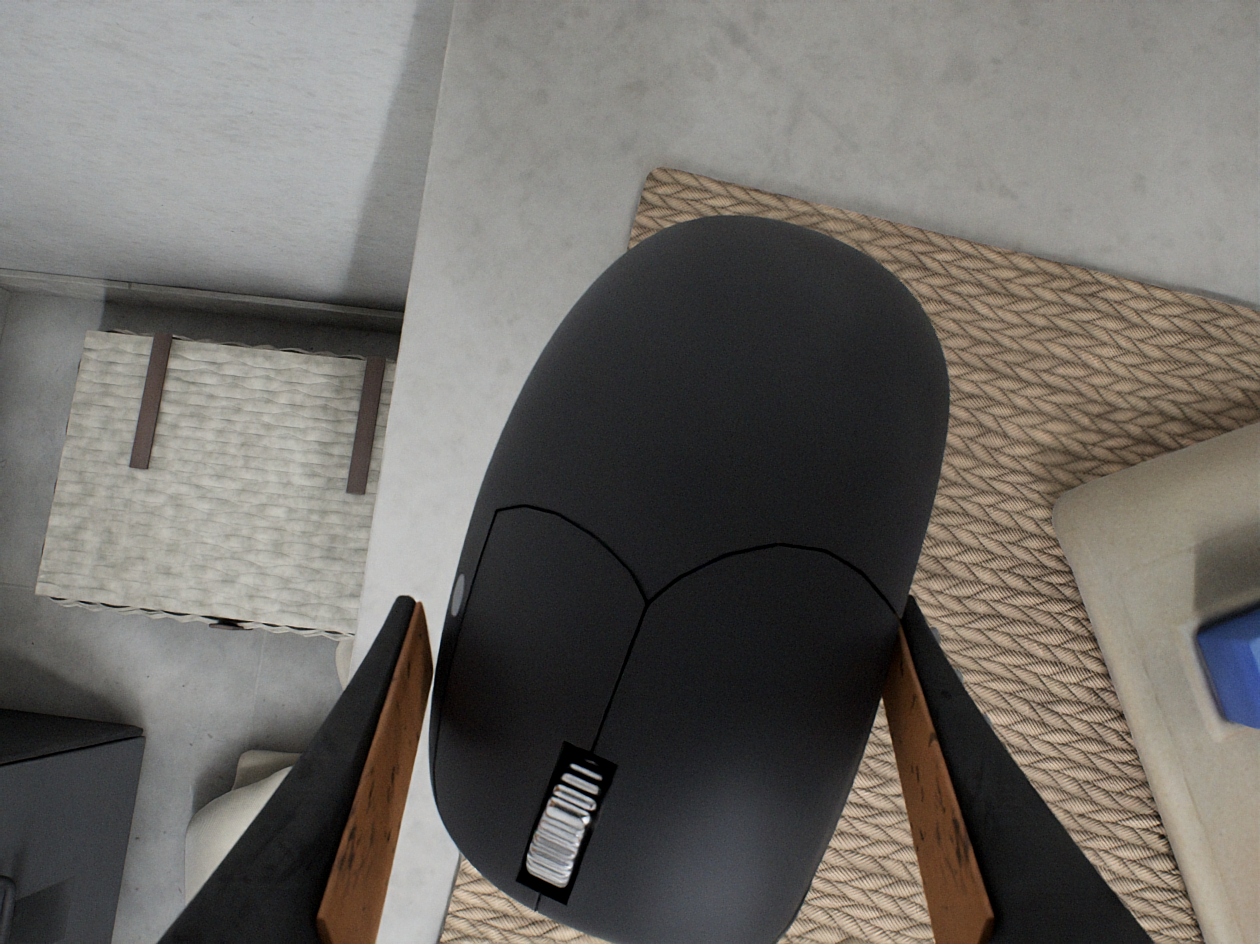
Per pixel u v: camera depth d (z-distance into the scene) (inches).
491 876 6.52
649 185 12.90
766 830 6.07
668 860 6.13
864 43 13.33
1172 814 11.22
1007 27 13.36
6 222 40.24
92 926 42.99
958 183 13.04
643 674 5.96
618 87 13.24
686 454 5.88
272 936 4.52
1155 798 11.37
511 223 12.98
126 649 47.16
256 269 42.73
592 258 12.91
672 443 5.90
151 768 46.38
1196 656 11.28
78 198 36.64
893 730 6.46
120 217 38.17
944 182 13.04
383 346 49.22
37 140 31.86
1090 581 11.36
